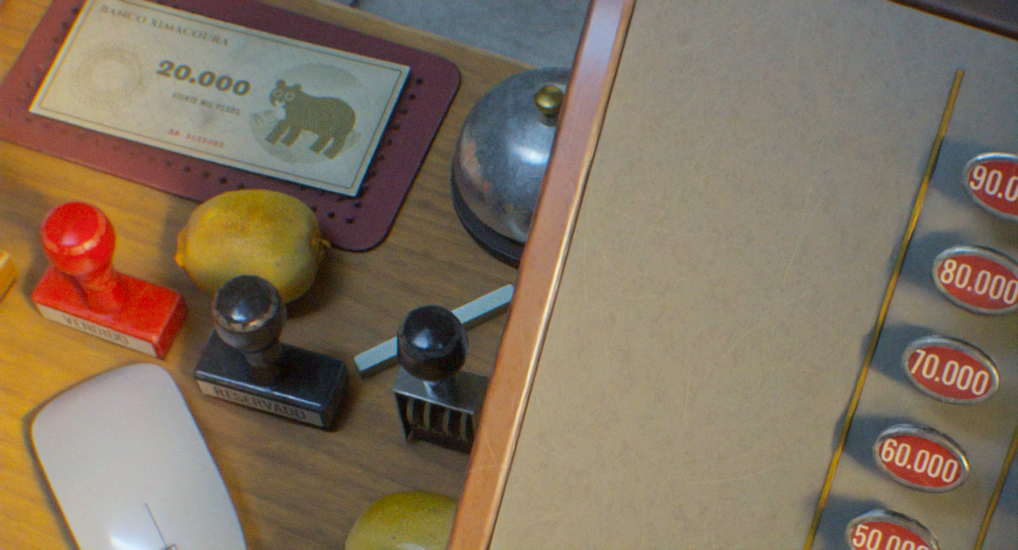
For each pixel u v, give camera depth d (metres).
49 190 0.810
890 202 0.477
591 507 0.514
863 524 0.482
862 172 0.477
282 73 0.830
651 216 0.491
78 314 0.763
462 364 0.694
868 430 0.493
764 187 0.483
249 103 0.823
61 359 0.776
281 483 0.756
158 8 0.842
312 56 0.834
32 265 0.795
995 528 0.492
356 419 0.768
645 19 0.479
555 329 0.504
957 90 0.466
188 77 0.828
